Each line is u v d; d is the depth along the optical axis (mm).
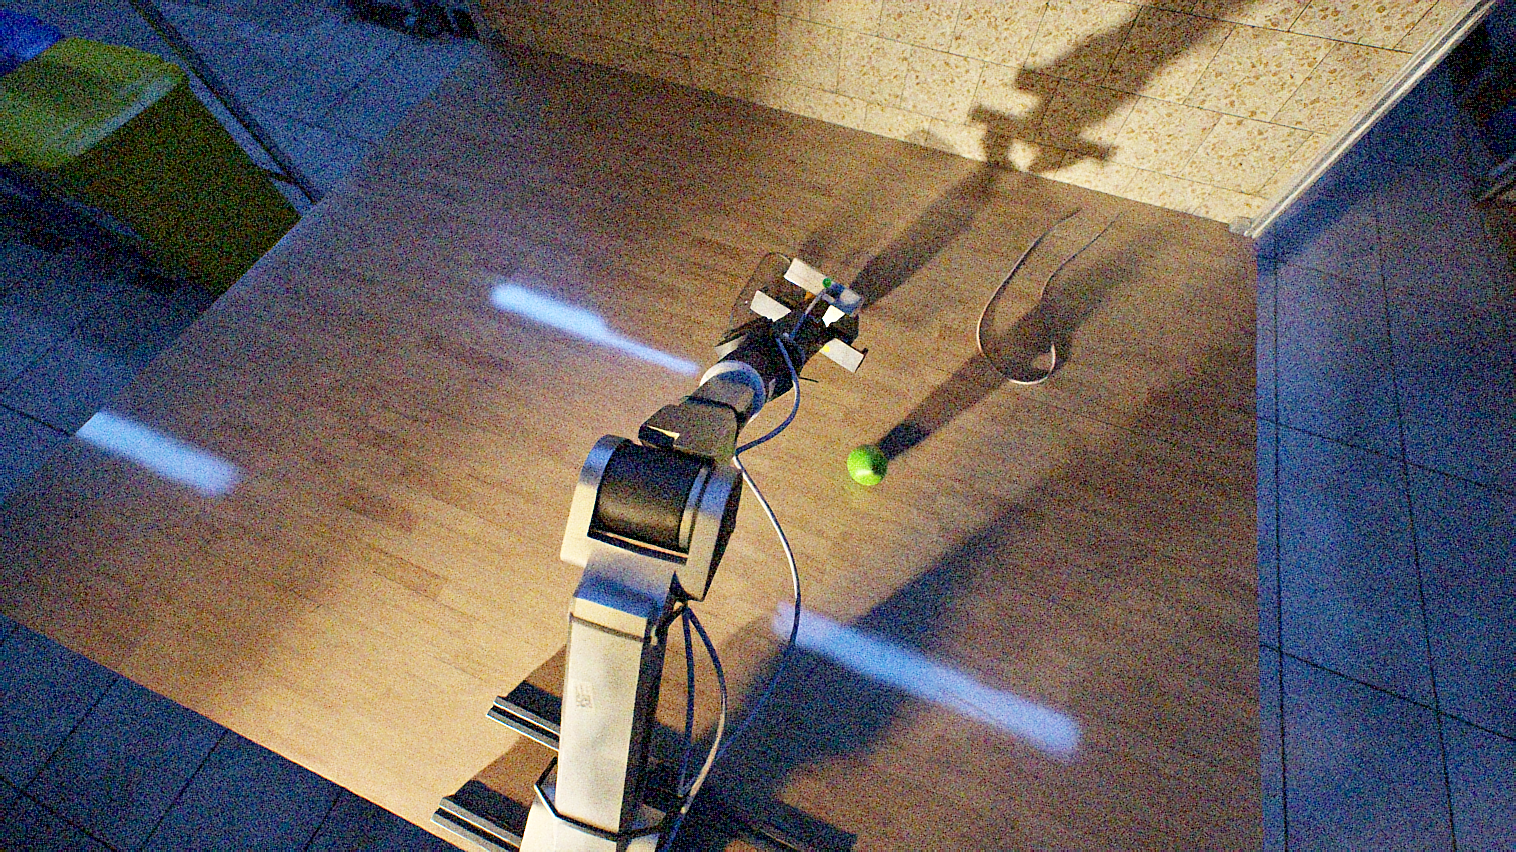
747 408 495
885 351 822
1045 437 761
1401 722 1354
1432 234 2032
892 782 587
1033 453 751
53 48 1551
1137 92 826
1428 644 1433
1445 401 1735
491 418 774
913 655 641
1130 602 666
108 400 1737
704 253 904
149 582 678
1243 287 874
